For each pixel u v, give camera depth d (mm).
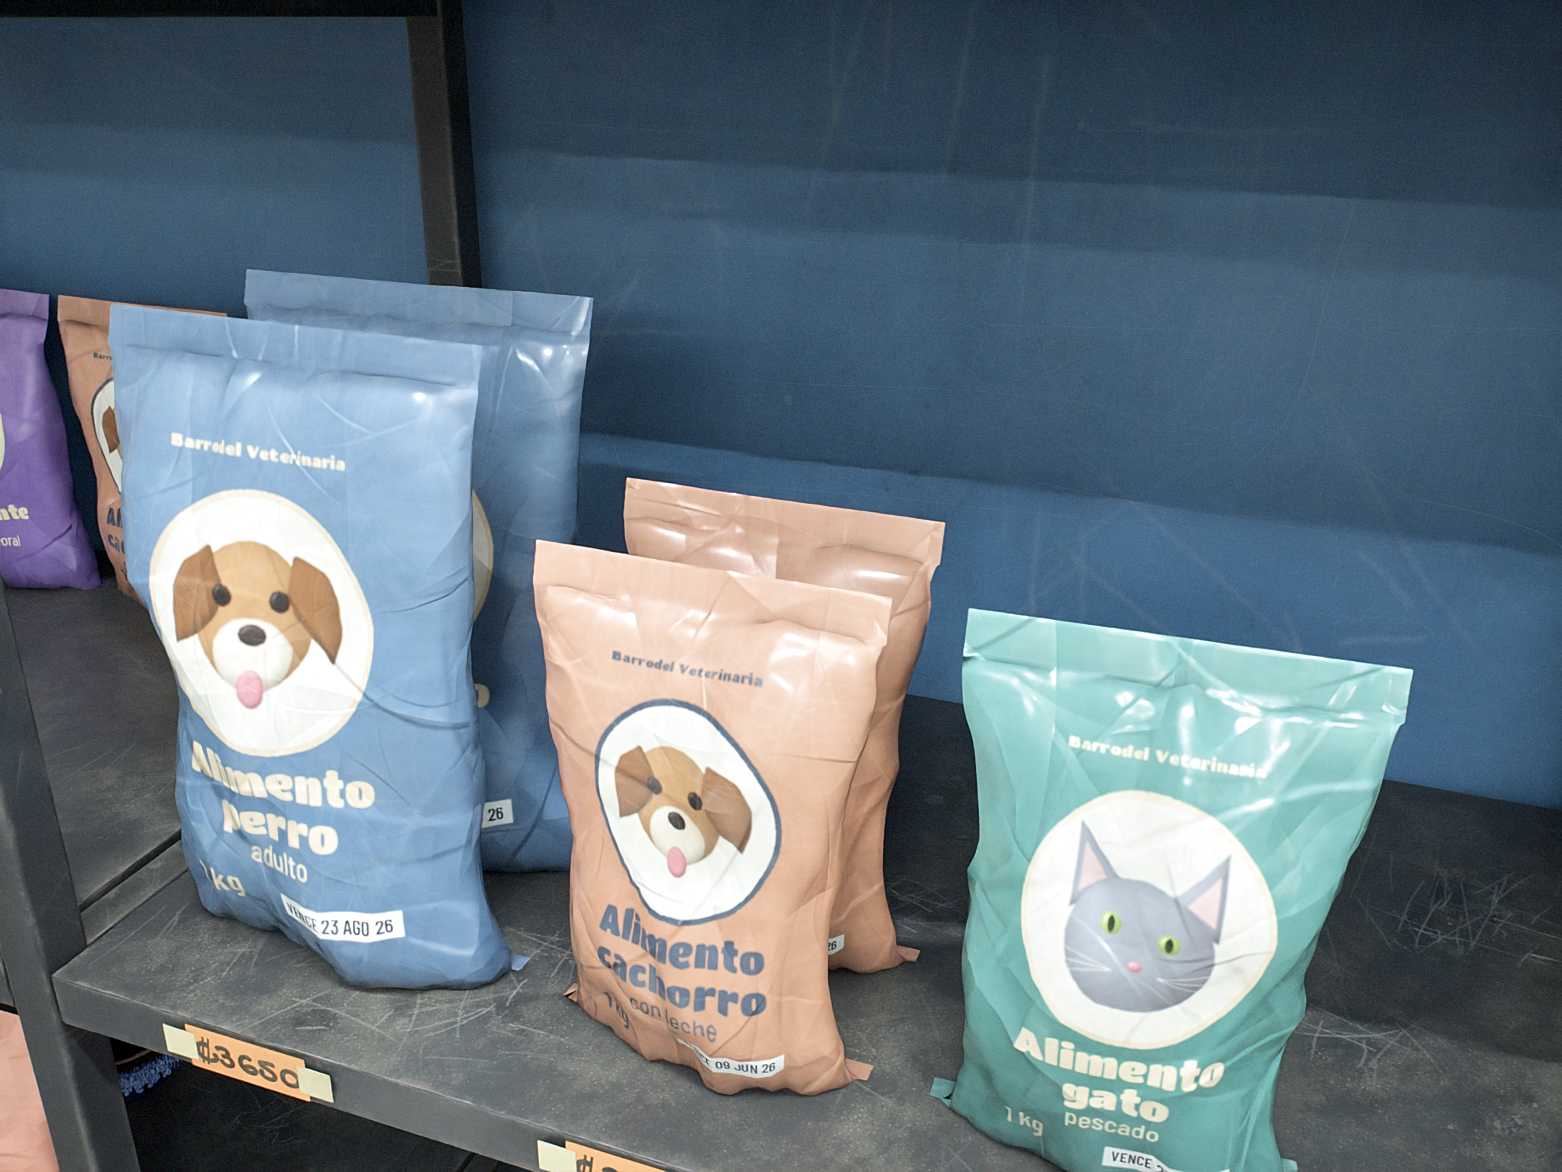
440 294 585
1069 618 808
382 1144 1057
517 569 594
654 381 844
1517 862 683
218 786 561
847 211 762
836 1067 524
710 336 819
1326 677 419
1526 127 637
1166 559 774
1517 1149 510
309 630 521
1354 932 629
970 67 711
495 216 839
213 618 526
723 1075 518
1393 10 637
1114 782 431
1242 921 419
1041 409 766
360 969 566
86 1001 584
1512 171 645
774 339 806
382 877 551
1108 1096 459
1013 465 784
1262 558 755
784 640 458
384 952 563
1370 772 414
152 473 523
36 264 979
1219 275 707
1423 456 706
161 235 932
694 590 481
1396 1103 530
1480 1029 570
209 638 528
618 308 833
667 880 500
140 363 529
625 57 773
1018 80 705
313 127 859
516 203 830
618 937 516
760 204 778
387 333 584
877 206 755
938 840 693
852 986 588
